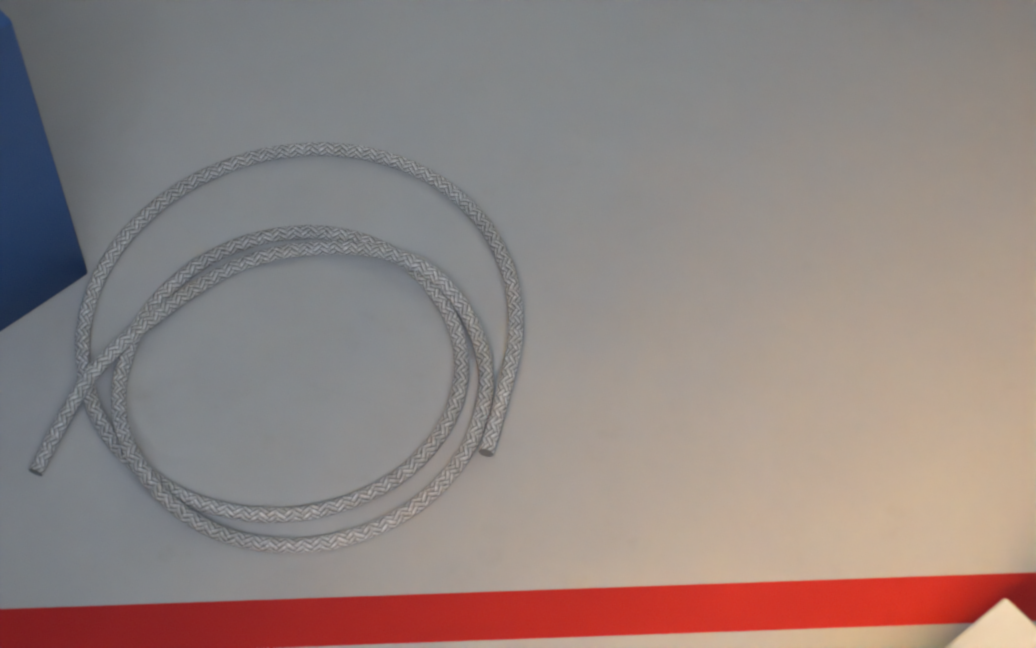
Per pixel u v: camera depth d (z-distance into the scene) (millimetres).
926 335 690
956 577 644
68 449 675
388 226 718
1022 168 725
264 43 762
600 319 696
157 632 640
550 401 680
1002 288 699
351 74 753
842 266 705
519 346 687
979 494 659
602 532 655
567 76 751
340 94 749
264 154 730
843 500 659
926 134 734
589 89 747
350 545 655
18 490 667
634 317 697
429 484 661
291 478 668
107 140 740
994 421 673
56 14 771
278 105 747
